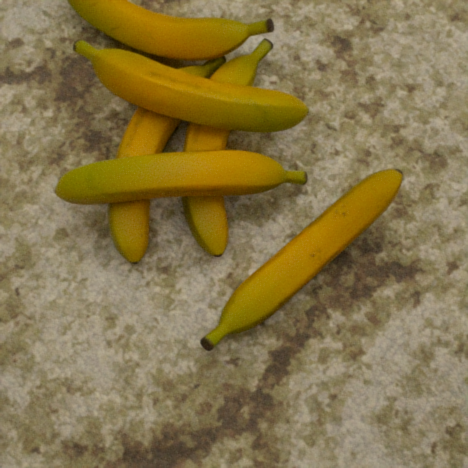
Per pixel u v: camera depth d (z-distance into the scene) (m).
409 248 0.657
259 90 0.642
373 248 0.657
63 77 0.704
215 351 0.629
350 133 0.690
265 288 0.610
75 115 0.693
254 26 0.659
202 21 0.668
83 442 0.606
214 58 0.680
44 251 0.653
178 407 0.615
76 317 0.636
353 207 0.620
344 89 0.703
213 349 0.629
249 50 0.714
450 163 0.682
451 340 0.633
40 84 0.702
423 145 0.687
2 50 0.712
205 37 0.665
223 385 0.621
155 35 0.680
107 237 0.658
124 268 0.650
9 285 0.644
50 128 0.688
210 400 0.617
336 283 0.647
